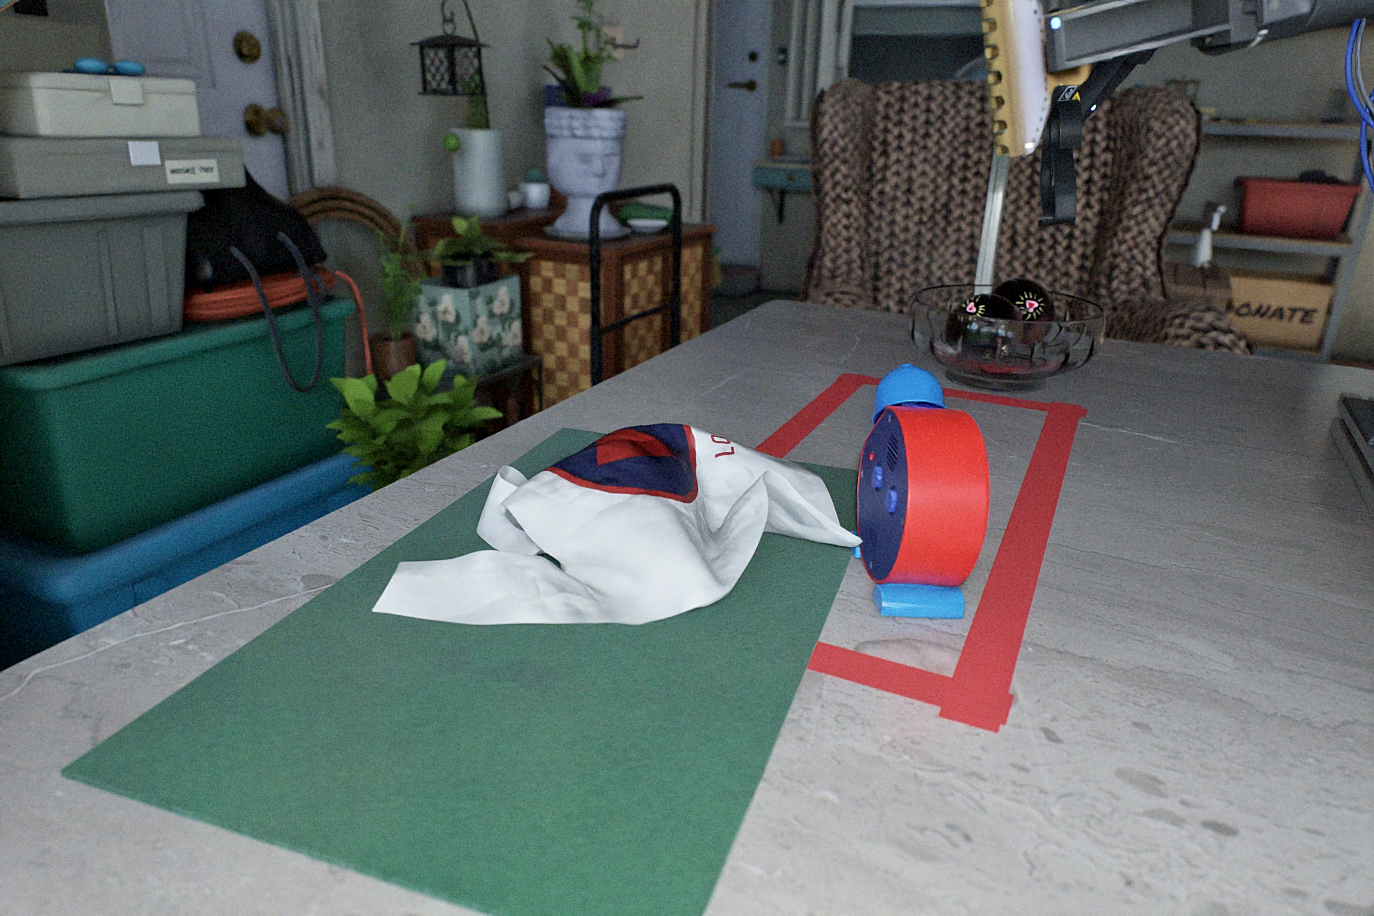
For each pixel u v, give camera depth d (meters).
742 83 4.921
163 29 1.773
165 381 1.413
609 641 0.522
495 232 2.293
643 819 0.395
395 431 1.587
